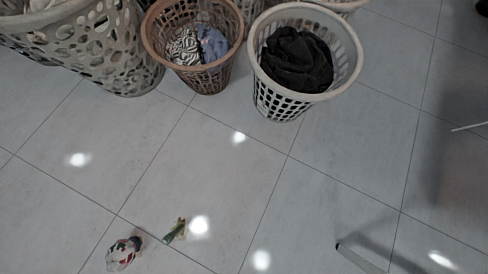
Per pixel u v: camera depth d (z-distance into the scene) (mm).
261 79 564
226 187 835
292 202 830
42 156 837
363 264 610
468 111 1019
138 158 855
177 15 776
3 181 797
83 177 818
